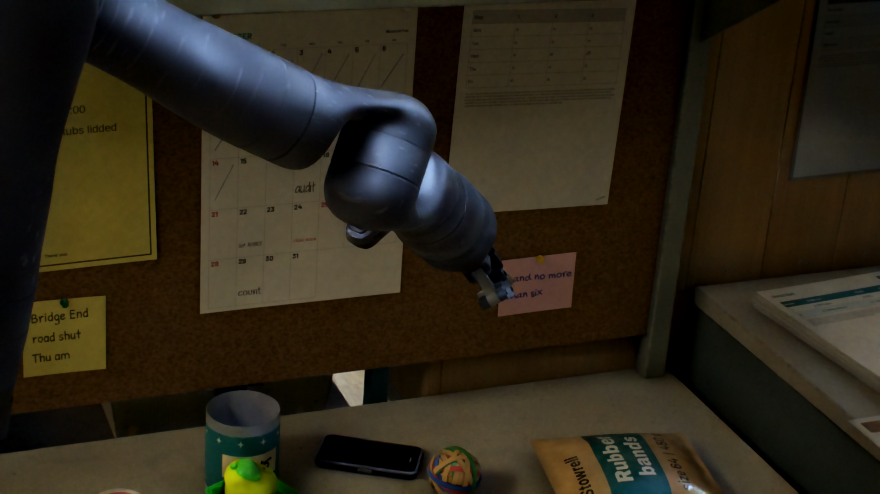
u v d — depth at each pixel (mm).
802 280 2092
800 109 2011
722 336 1998
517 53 1795
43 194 1007
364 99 1130
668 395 2007
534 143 1850
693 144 1924
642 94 1881
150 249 1721
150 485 1739
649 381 2038
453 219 1264
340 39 1709
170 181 1702
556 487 1753
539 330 1962
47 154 993
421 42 1747
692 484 1758
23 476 1739
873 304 1993
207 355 1803
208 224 1736
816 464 1830
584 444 1808
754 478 1837
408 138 1153
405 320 1883
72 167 1653
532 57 1804
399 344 1893
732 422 1994
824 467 1816
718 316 2003
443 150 1811
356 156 1149
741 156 2006
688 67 1878
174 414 1902
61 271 1696
